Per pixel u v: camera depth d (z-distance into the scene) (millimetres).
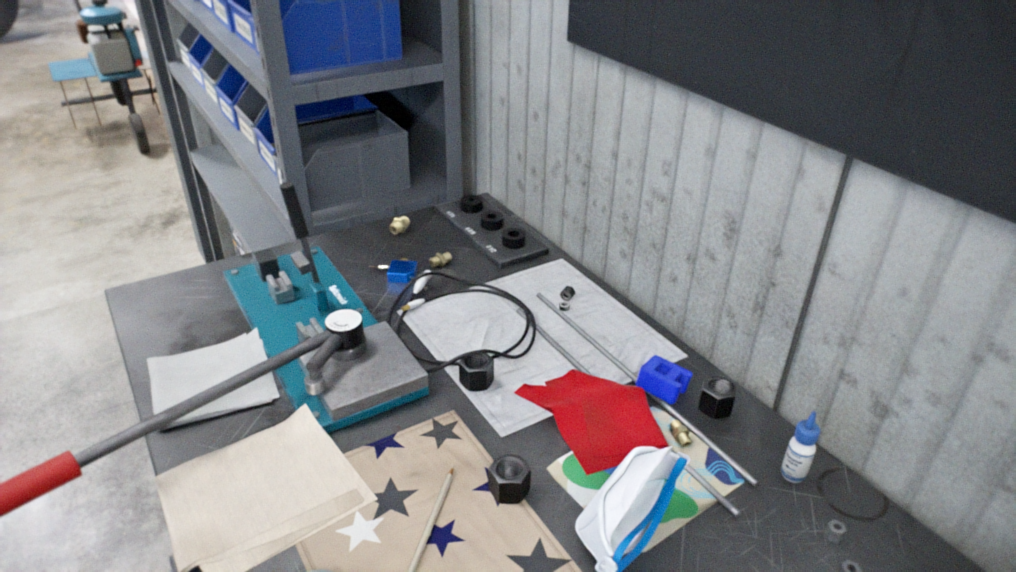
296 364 970
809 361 888
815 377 887
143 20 2331
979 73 620
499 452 864
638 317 1098
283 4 1354
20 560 1736
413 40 1483
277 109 1233
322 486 809
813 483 832
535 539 761
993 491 731
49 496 1897
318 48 1282
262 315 1061
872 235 765
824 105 756
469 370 931
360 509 789
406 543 754
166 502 785
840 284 817
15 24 5844
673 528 773
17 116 4156
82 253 2914
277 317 1057
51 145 3817
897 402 797
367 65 1335
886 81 691
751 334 960
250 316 1058
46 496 1896
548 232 1331
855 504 807
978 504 749
